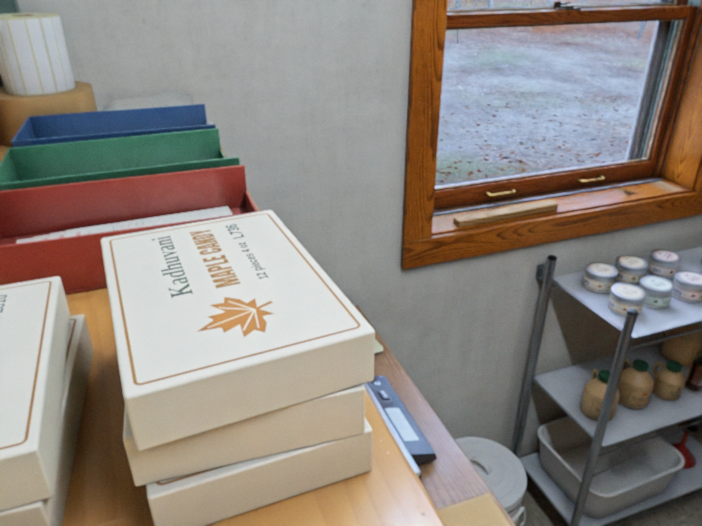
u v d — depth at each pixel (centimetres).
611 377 141.8
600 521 174.0
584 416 163.5
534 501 197.2
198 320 26.8
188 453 25.6
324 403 26.7
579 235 160.9
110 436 32.5
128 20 100.6
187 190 59.2
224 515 27.4
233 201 61.5
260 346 25.0
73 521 27.5
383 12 115.7
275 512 27.9
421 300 153.4
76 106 84.5
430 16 117.6
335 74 117.9
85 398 35.3
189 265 31.7
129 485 29.4
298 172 124.6
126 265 31.8
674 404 167.8
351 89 120.5
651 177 181.3
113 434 32.6
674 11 156.7
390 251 142.7
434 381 169.3
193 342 25.3
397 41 119.4
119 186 56.8
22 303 33.9
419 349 161.3
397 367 120.2
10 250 43.3
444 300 156.4
